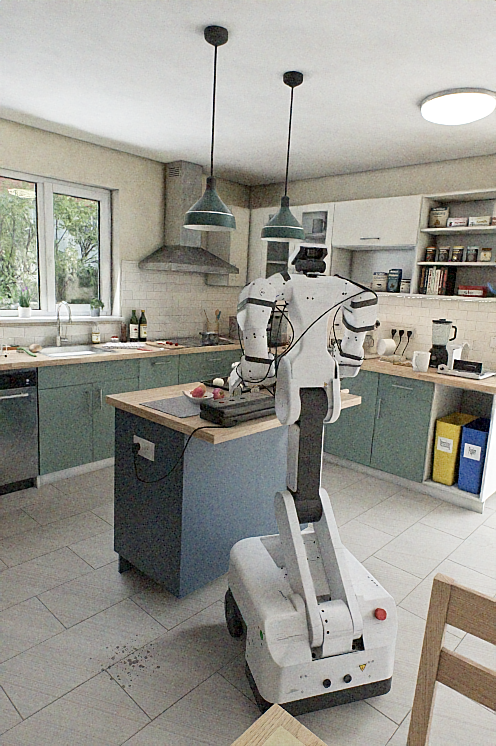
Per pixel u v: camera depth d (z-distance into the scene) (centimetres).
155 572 226.2
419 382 352.0
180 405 224.9
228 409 196.9
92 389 355.5
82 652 196.4
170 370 405.6
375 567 266.1
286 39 207.5
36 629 207.8
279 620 166.2
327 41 207.4
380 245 392.2
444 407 366.0
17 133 347.6
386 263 423.5
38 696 175.8
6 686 179.4
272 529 259.1
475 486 340.0
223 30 200.9
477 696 102.4
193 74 247.3
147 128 340.3
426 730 107.1
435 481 359.4
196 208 208.9
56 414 338.3
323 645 167.4
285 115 298.8
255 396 219.5
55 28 210.4
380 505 342.1
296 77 238.0
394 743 165.3
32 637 203.2
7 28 213.5
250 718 171.1
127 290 431.3
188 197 434.6
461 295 360.3
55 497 328.1
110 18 199.3
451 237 384.7
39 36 218.4
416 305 409.0
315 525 198.1
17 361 313.8
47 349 373.4
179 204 431.2
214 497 221.6
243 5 184.4
